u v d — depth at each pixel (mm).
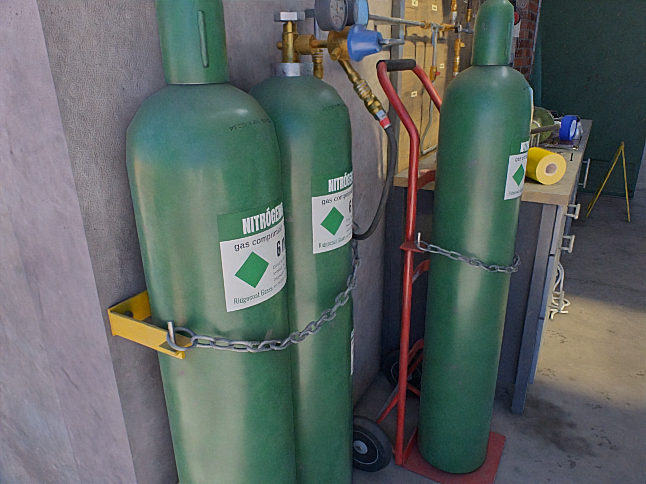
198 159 625
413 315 1921
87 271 748
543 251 1554
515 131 1145
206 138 622
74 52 659
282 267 771
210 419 773
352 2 812
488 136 1144
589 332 2306
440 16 1884
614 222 3780
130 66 740
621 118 4204
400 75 1622
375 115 832
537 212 1561
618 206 4167
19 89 683
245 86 983
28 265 835
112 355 800
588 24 4132
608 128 4282
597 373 2012
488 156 1160
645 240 3410
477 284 1283
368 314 1816
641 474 1529
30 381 987
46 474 1111
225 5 896
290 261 911
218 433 783
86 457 972
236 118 647
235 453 802
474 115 1139
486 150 1156
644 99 4070
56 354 891
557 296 2651
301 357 989
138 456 889
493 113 1124
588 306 2541
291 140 829
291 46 866
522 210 1582
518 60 3986
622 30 4012
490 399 1457
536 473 1539
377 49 796
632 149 4228
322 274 934
